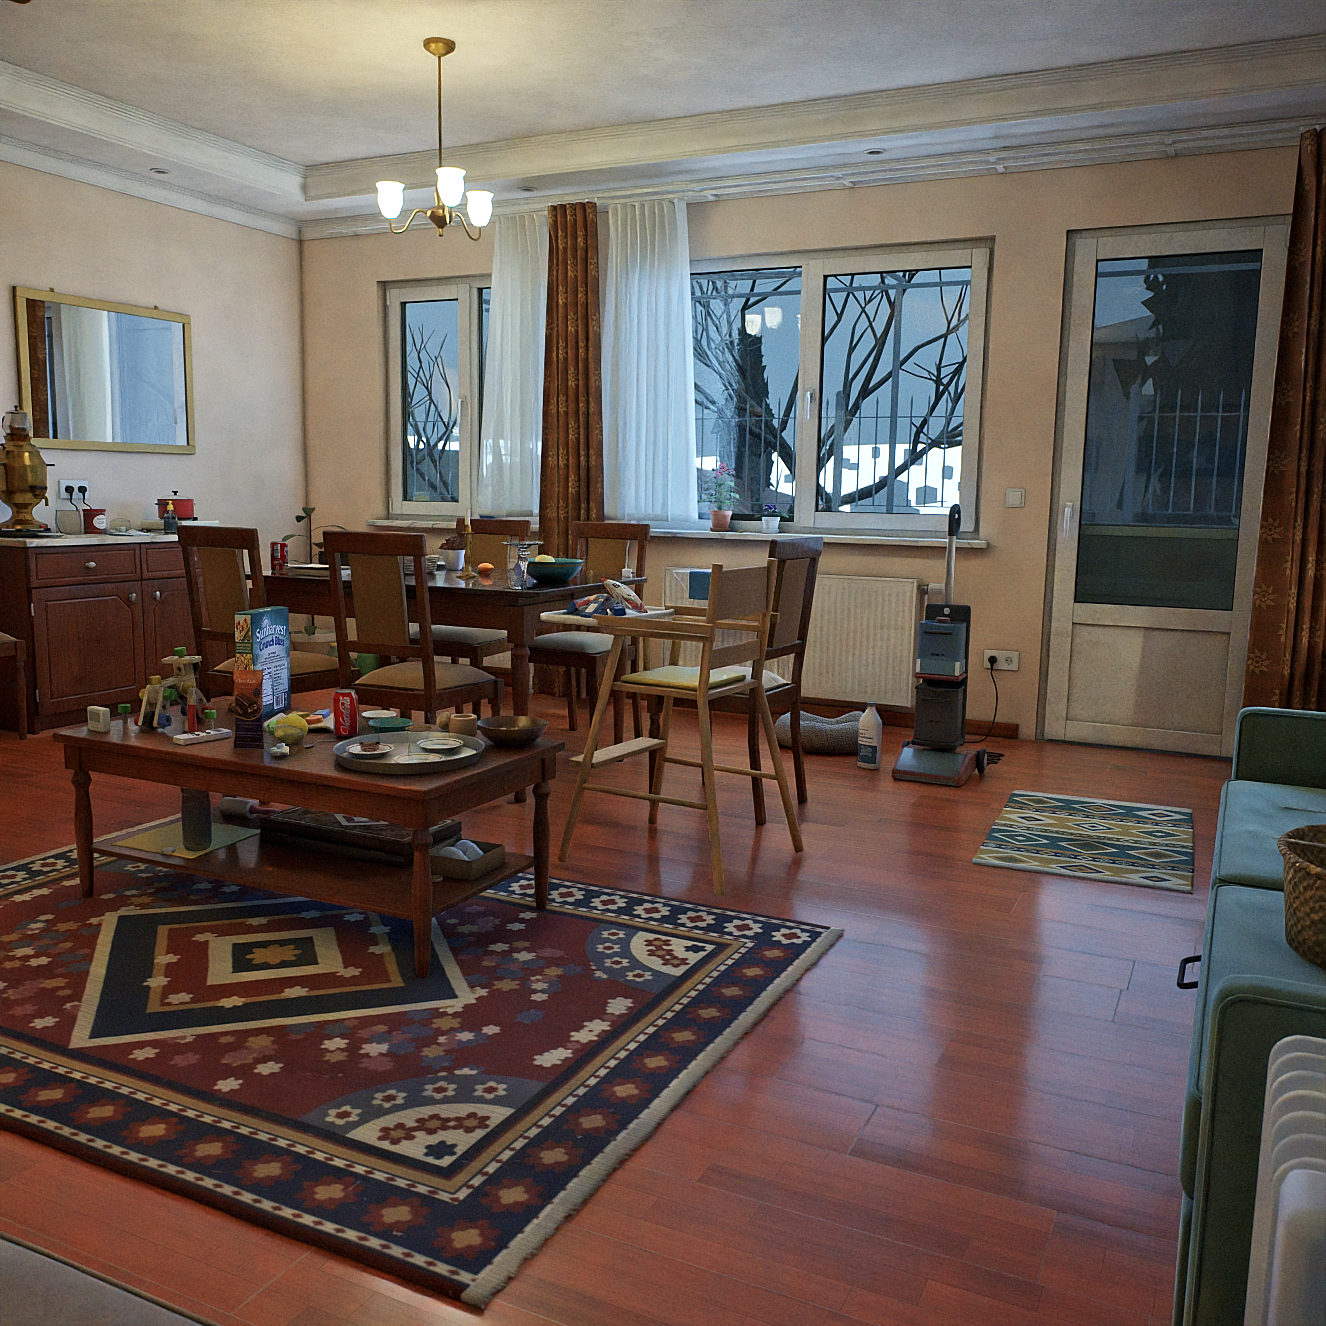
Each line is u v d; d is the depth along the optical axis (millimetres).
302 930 3004
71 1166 1969
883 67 4675
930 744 4736
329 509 7166
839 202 5609
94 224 5796
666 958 2866
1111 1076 2336
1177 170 4977
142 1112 2127
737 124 5275
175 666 3277
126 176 5879
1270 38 4311
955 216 5387
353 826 3193
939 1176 1984
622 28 4324
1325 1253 837
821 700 5940
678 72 4772
